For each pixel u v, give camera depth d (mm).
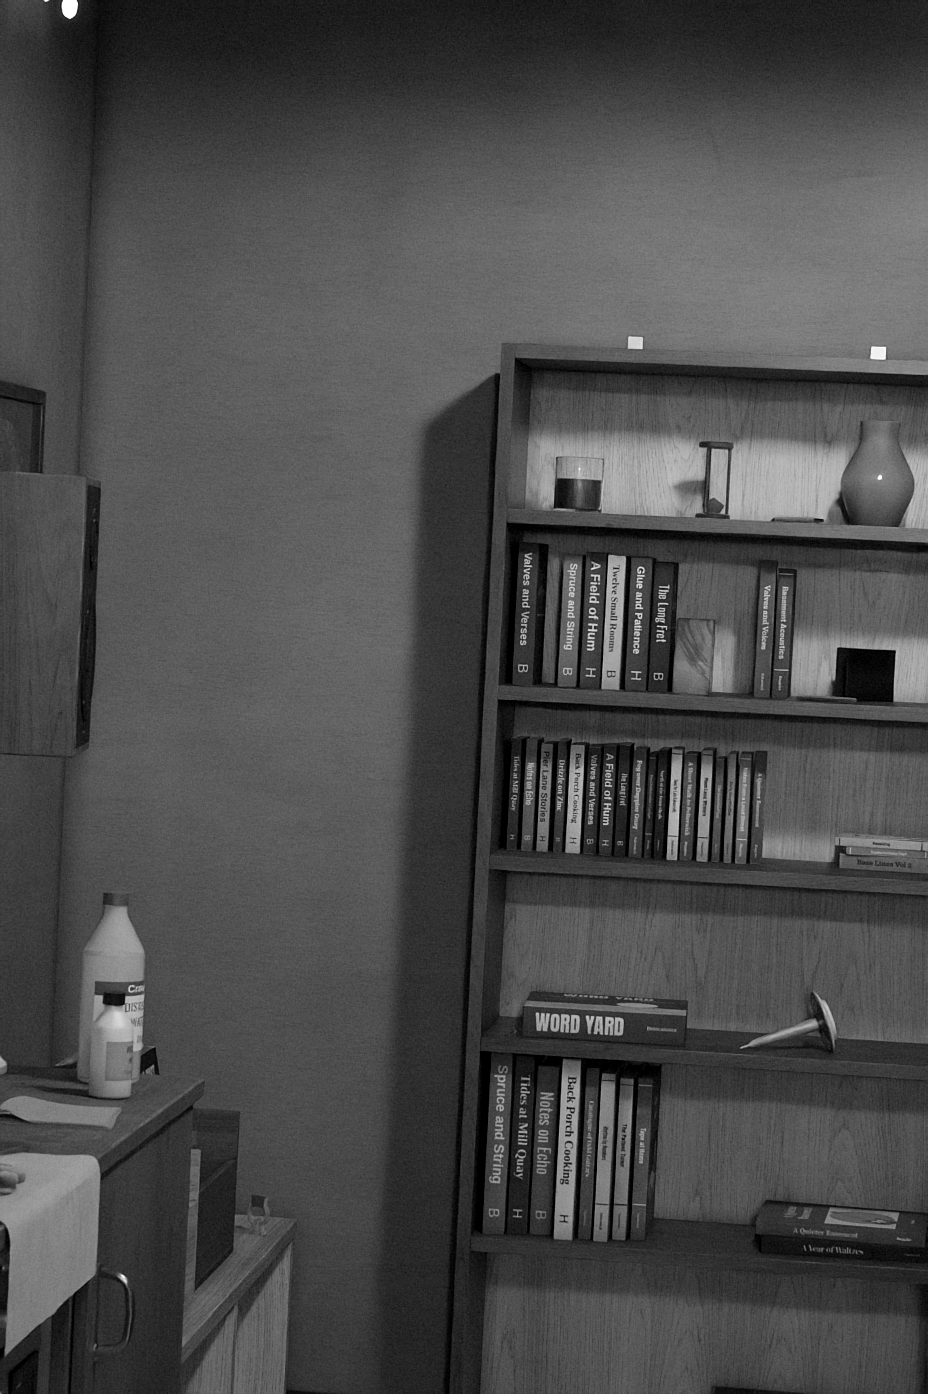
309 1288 5794
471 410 5718
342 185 5732
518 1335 5736
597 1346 5721
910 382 5533
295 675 5766
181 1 5755
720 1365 5698
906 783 5633
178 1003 5806
